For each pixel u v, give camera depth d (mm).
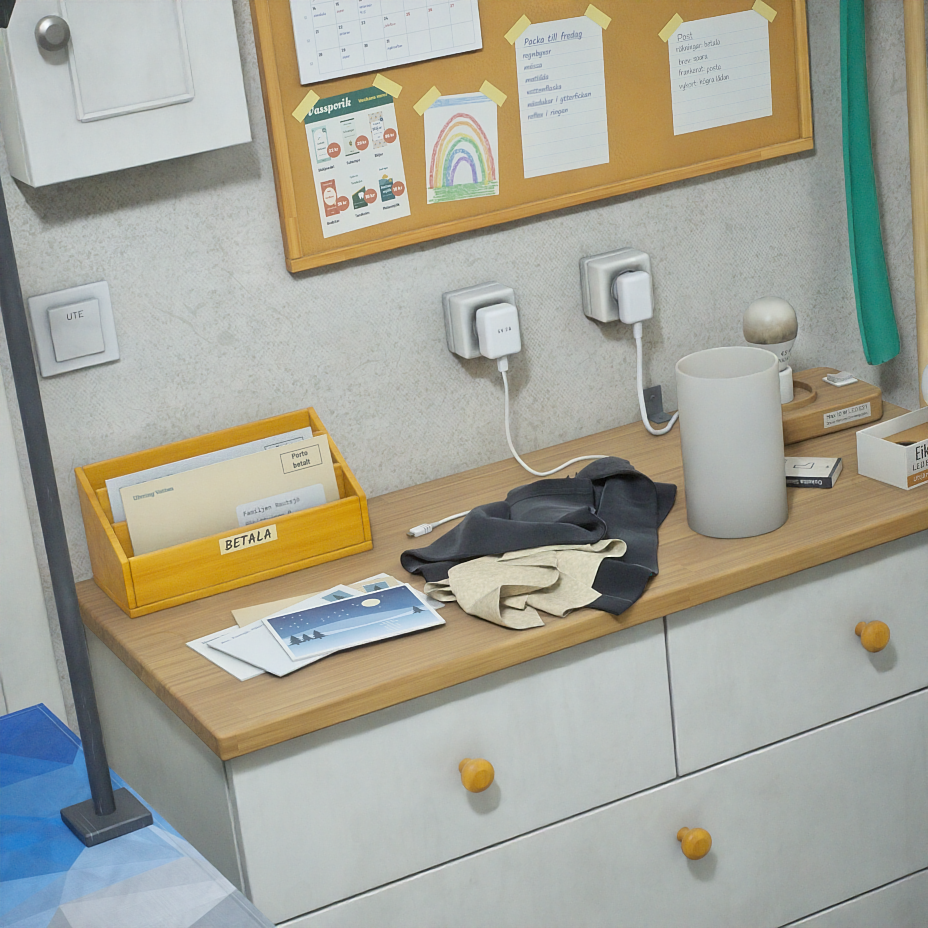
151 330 2276
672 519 2290
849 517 2245
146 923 1744
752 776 2262
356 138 2311
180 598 2219
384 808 2067
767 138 2546
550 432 2530
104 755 1875
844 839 2343
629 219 2504
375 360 2403
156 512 2221
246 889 2036
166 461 2292
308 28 2247
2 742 2066
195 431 2328
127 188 2225
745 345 2623
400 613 2124
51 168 2104
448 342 2432
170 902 1769
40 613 2287
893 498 2278
